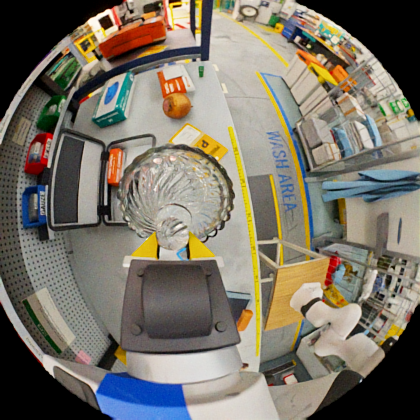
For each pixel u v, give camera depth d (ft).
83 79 0.841
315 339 4.049
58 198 0.616
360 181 2.082
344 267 3.423
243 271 1.300
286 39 4.280
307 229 4.396
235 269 1.296
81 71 0.988
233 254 1.292
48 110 0.529
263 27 4.153
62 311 0.707
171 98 0.957
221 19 3.946
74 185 0.758
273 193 4.294
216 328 0.179
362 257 4.680
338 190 3.007
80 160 0.792
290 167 4.330
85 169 0.858
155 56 1.008
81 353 0.539
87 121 1.180
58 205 0.618
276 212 4.309
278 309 1.864
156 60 1.095
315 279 1.888
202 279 0.202
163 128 1.241
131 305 0.186
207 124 1.261
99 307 1.232
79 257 1.214
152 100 1.225
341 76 2.880
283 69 4.280
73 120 1.299
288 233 4.361
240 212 1.288
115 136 1.216
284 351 4.555
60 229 0.615
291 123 4.316
